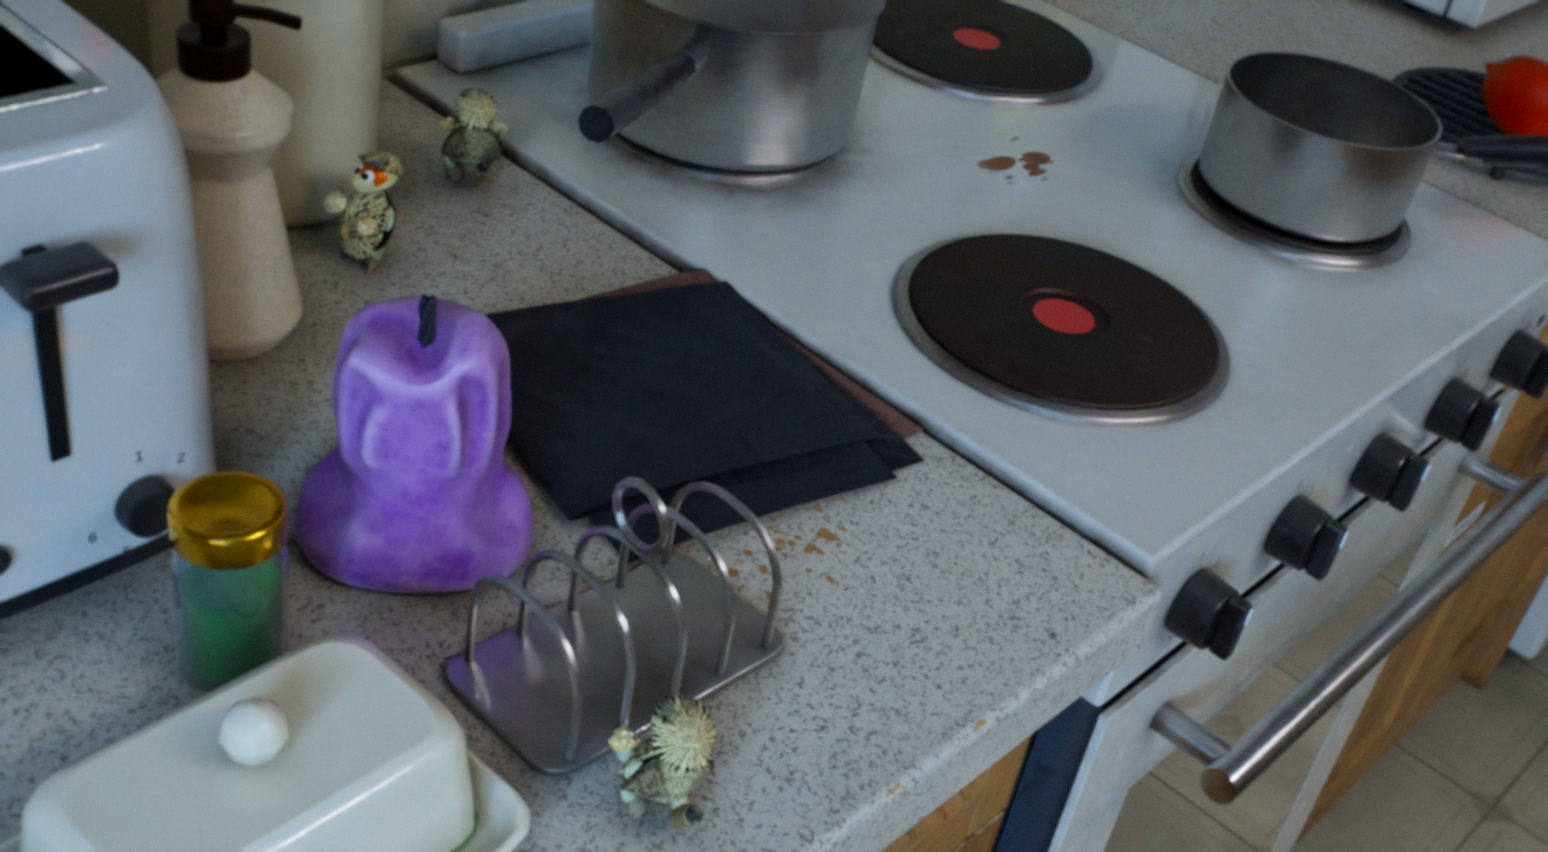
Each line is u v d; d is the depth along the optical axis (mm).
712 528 764
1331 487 981
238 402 787
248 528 602
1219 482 865
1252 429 911
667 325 887
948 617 750
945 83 1205
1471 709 2188
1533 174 1246
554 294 908
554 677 673
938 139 1139
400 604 697
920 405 875
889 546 783
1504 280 1113
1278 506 916
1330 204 1070
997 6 1337
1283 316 1020
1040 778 925
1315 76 1166
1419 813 2017
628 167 1031
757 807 642
